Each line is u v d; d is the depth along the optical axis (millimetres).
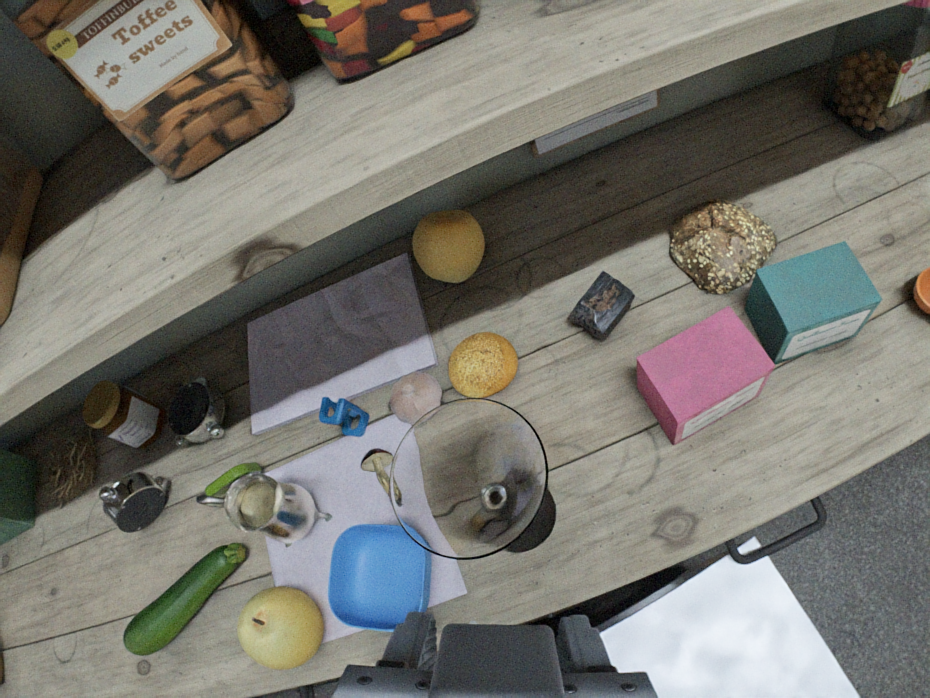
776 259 529
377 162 266
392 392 565
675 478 469
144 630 503
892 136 545
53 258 349
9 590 658
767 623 491
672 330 533
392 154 265
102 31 225
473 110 262
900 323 455
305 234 284
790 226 540
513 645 128
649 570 440
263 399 647
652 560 443
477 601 473
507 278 624
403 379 563
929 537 1015
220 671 510
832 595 1045
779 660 470
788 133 594
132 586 593
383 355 620
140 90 260
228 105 290
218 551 540
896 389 431
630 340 543
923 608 953
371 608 491
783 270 445
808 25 250
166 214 313
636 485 477
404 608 483
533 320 588
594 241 610
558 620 1226
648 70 255
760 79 641
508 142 273
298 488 535
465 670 116
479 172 657
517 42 280
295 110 317
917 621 947
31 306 330
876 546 1054
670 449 482
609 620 1072
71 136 438
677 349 446
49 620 609
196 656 526
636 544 454
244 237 274
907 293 464
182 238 294
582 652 167
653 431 494
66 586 626
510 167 665
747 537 1172
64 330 299
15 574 667
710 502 449
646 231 594
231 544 548
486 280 631
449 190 668
